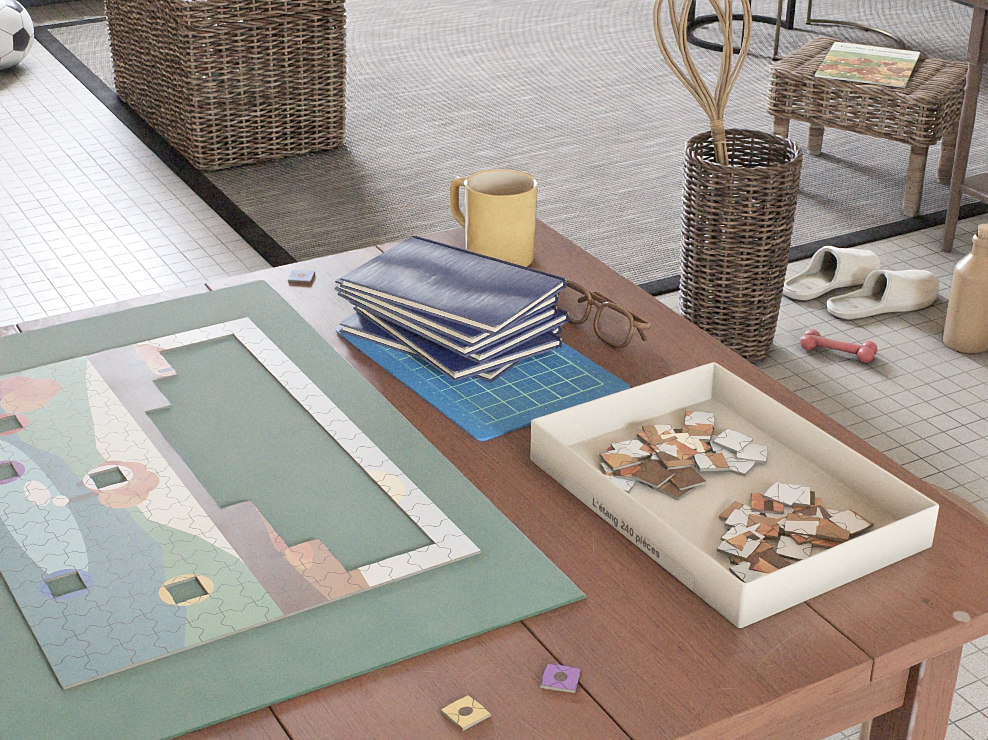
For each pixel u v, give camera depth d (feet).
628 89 14.969
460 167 13.176
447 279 5.323
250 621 4.026
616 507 4.403
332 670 3.876
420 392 5.084
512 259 5.874
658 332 5.488
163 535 4.353
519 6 17.376
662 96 14.806
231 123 12.891
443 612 4.083
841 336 10.633
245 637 3.983
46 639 3.950
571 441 4.806
